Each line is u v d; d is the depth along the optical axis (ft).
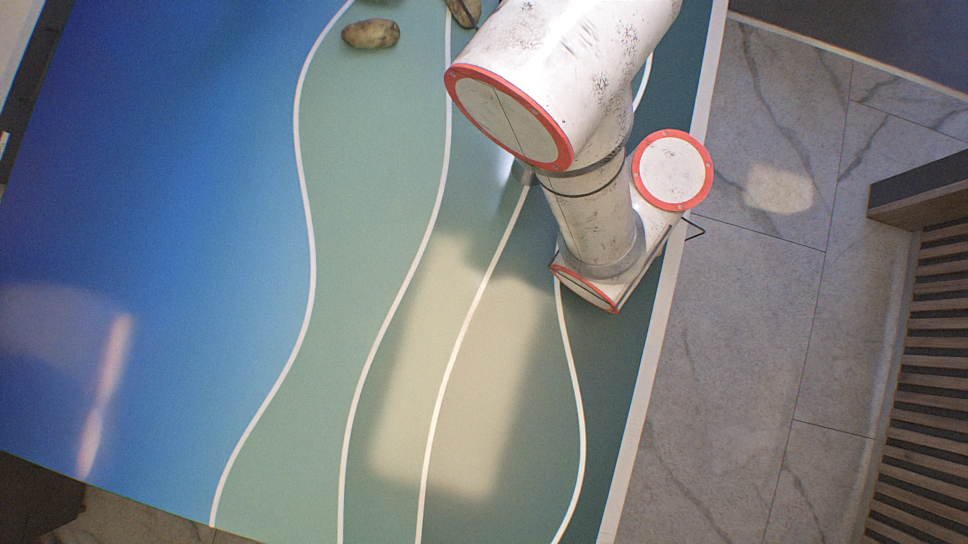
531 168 1.560
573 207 1.805
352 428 3.057
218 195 3.186
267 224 3.170
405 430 3.059
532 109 1.183
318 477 3.028
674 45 3.300
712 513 5.798
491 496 3.025
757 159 6.203
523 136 1.358
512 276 3.149
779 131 6.240
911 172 5.503
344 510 3.011
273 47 3.281
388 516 3.010
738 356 5.974
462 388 3.084
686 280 6.055
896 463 5.368
